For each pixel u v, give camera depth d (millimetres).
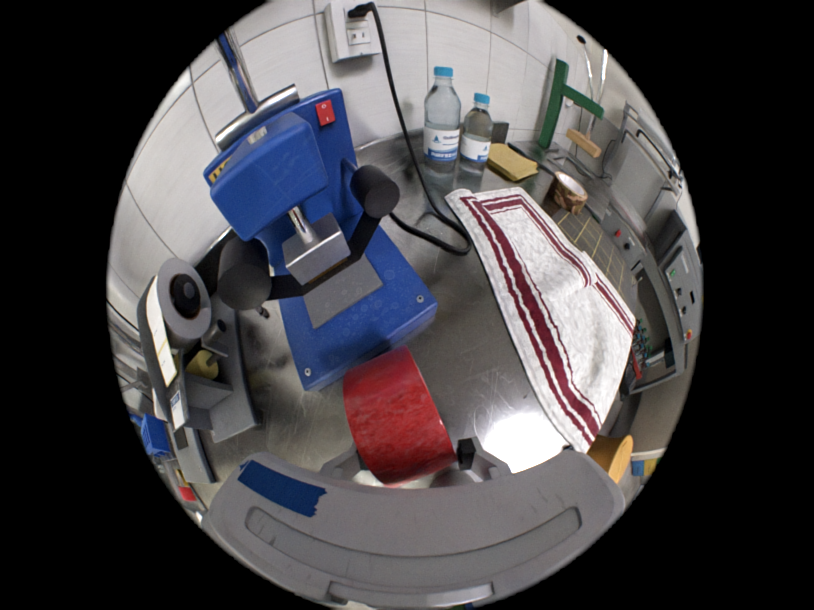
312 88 158
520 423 154
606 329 165
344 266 180
